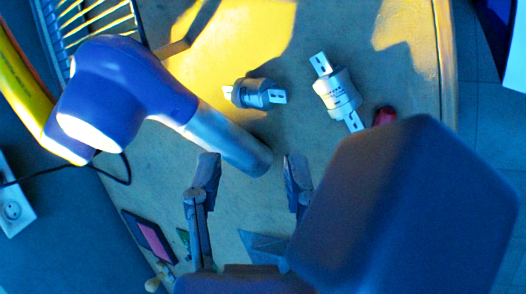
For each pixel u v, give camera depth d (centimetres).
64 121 21.6
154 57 23.4
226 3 27.1
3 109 47.8
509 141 89.3
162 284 84.1
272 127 31.7
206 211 16.1
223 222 45.9
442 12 18.0
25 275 51.6
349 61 23.9
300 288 10.2
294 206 16.7
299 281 10.5
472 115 94.2
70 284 60.9
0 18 30.5
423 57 20.5
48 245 57.0
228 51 29.9
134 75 21.8
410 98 22.6
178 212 52.5
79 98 20.2
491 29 42.3
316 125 28.8
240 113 33.1
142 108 23.8
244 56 29.2
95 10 38.3
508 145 90.1
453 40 18.6
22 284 50.7
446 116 21.6
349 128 25.1
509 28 28.6
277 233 40.2
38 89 36.3
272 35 26.5
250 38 27.8
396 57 21.7
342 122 27.1
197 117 26.2
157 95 23.5
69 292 60.5
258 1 25.4
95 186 67.0
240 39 28.4
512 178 93.9
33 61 52.0
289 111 29.6
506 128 88.1
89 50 20.9
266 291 10.1
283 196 36.0
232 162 30.0
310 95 27.5
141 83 22.3
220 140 27.9
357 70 24.0
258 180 36.9
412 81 21.9
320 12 23.1
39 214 55.5
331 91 23.1
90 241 65.9
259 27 26.7
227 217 44.6
